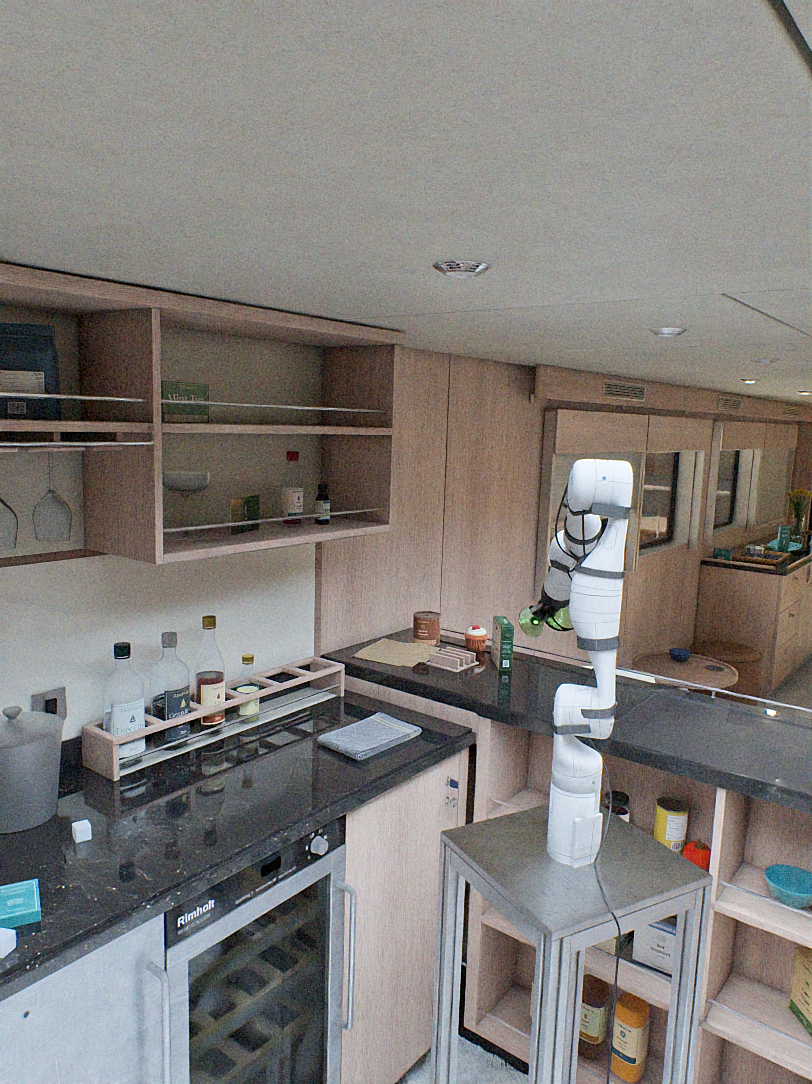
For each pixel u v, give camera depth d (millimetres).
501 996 2235
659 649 4735
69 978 1194
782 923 1632
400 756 1850
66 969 1188
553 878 1437
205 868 1374
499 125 611
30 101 594
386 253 1095
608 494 1396
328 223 937
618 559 1414
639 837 1591
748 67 500
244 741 1906
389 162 708
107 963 1244
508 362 2972
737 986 1848
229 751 1846
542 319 1728
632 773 2011
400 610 2648
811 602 5690
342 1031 1760
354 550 2426
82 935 1196
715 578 5116
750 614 5006
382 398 2085
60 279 1313
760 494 6093
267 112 600
